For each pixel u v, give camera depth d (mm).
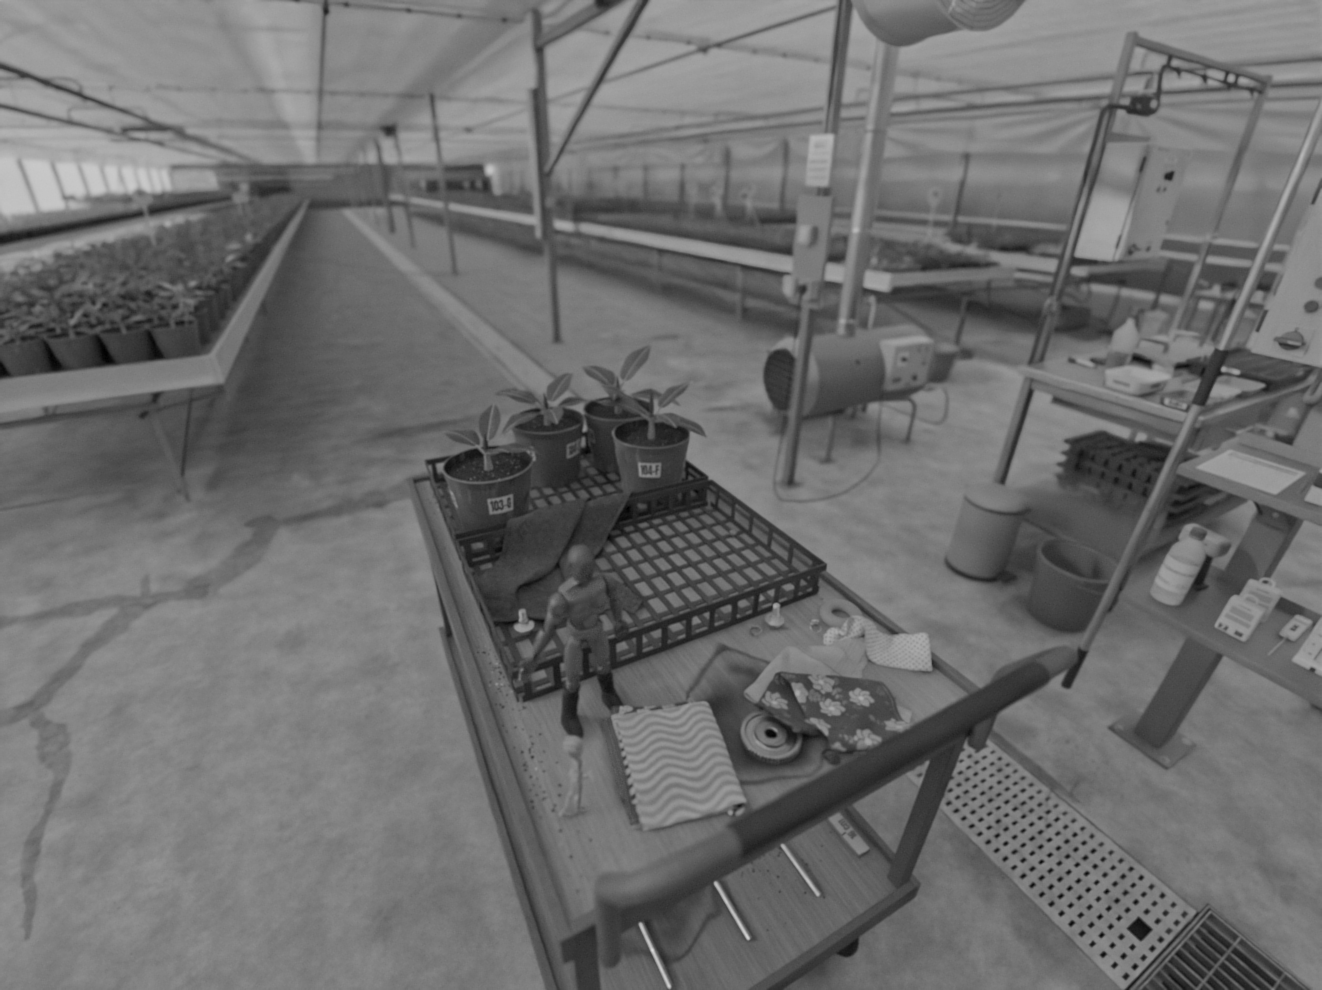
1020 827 1537
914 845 1046
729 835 481
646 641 1009
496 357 5629
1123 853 1468
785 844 1198
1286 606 1400
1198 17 4229
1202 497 2490
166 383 2625
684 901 1097
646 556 1232
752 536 1297
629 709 862
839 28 2311
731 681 930
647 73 7457
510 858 1154
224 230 6806
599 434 1525
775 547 1275
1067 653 674
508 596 1069
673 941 1037
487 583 1136
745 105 10237
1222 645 1294
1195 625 1355
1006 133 10379
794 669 941
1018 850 1481
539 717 862
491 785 1297
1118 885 1398
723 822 722
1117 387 2156
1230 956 1256
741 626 1046
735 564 1209
